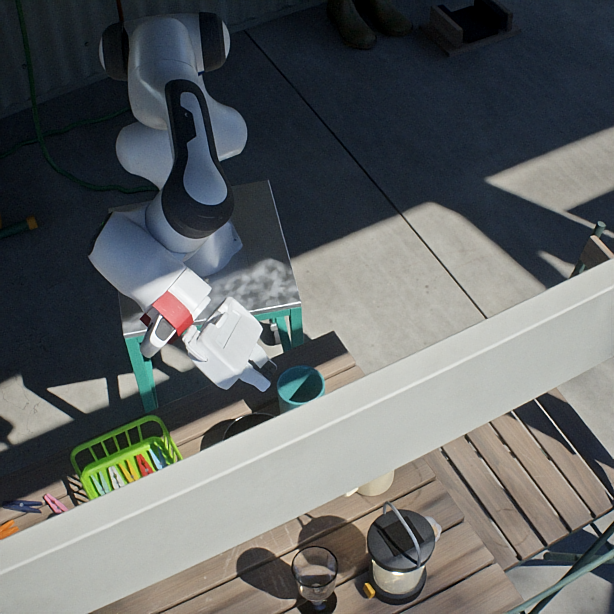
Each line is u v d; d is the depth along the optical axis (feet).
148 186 10.717
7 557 1.944
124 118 11.483
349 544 5.634
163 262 4.755
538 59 11.942
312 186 10.708
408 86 11.664
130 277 4.707
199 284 4.797
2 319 9.752
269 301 7.265
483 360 2.249
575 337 2.400
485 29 12.083
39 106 11.690
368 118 11.338
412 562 4.992
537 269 9.931
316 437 2.128
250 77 11.846
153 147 6.520
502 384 2.379
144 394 7.703
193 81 5.158
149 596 5.466
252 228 7.697
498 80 11.705
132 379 9.281
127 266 4.694
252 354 5.021
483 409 2.422
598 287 2.318
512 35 12.216
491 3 12.149
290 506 2.292
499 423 7.100
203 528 2.174
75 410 9.088
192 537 2.179
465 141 11.071
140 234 4.755
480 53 12.024
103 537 2.007
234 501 2.154
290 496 2.258
